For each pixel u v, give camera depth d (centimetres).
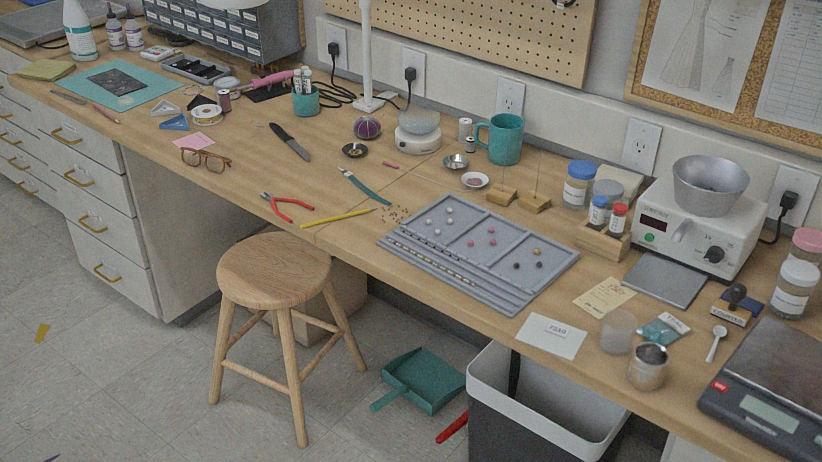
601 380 114.3
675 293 129.8
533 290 129.6
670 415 108.8
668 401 110.9
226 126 181.5
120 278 226.5
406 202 154.4
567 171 149.7
